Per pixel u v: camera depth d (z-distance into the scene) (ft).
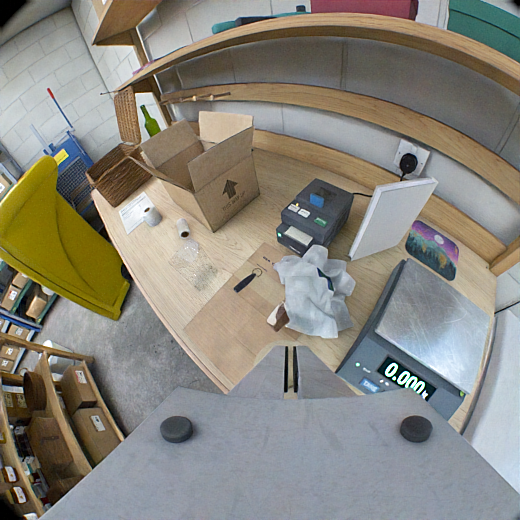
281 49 1.217
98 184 1.874
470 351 0.742
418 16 0.388
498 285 1.324
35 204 1.993
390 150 1.468
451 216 1.330
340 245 1.540
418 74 0.769
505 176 0.702
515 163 0.624
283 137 2.066
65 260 2.898
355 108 1.266
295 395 0.974
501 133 0.592
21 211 1.712
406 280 1.045
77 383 2.819
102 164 2.440
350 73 1.111
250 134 1.262
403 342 0.872
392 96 1.058
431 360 0.786
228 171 1.448
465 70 0.490
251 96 1.789
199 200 1.402
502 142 0.630
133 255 1.761
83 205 5.245
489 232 1.094
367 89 1.147
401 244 1.478
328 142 1.878
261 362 0.310
